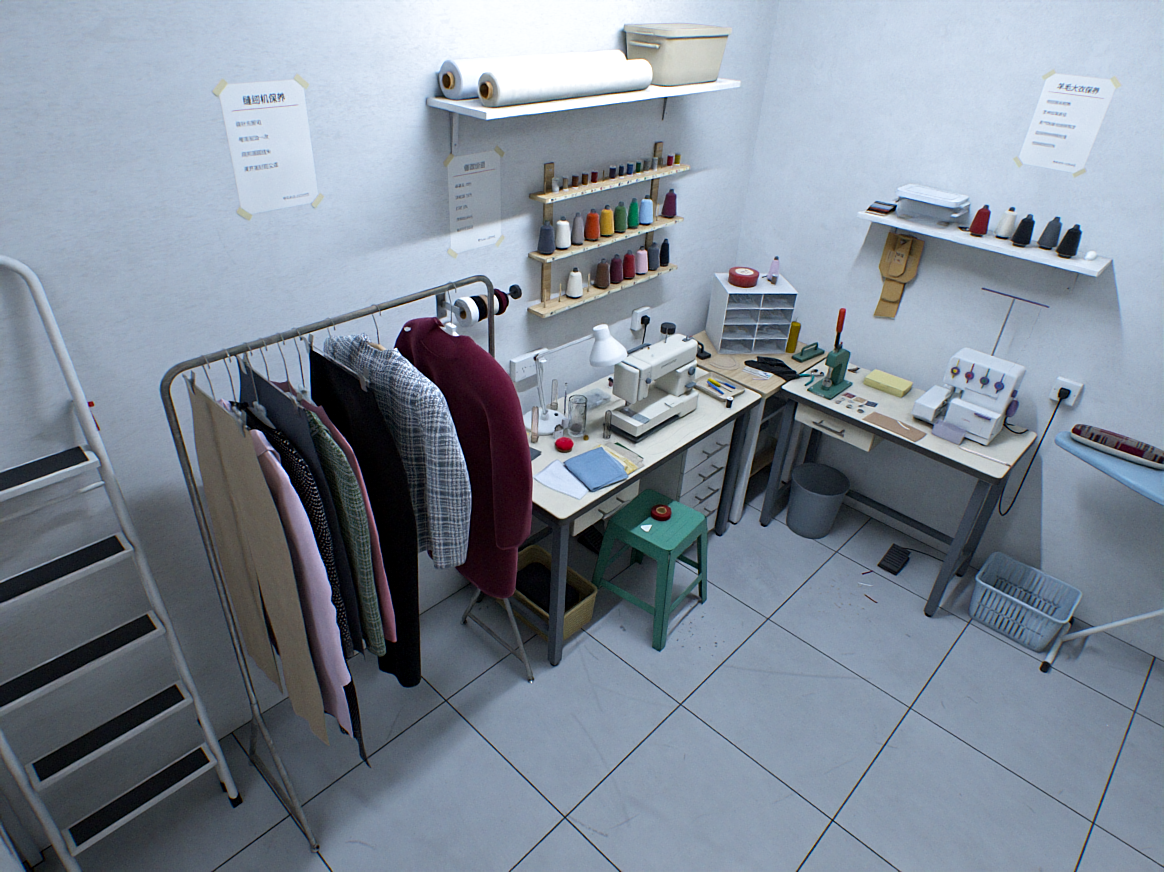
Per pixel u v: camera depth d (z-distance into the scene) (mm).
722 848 2253
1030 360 2905
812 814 2357
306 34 1777
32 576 1719
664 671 2809
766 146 3350
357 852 2196
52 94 1474
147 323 1781
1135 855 2290
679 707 2675
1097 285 2662
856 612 3112
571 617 2857
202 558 2155
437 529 1941
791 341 3424
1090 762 2558
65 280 1620
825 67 3047
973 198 2840
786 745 2563
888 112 2941
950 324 3067
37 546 1805
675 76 2461
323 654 1838
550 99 2103
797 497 3430
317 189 1954
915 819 2358
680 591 3172
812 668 2851
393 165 2088
